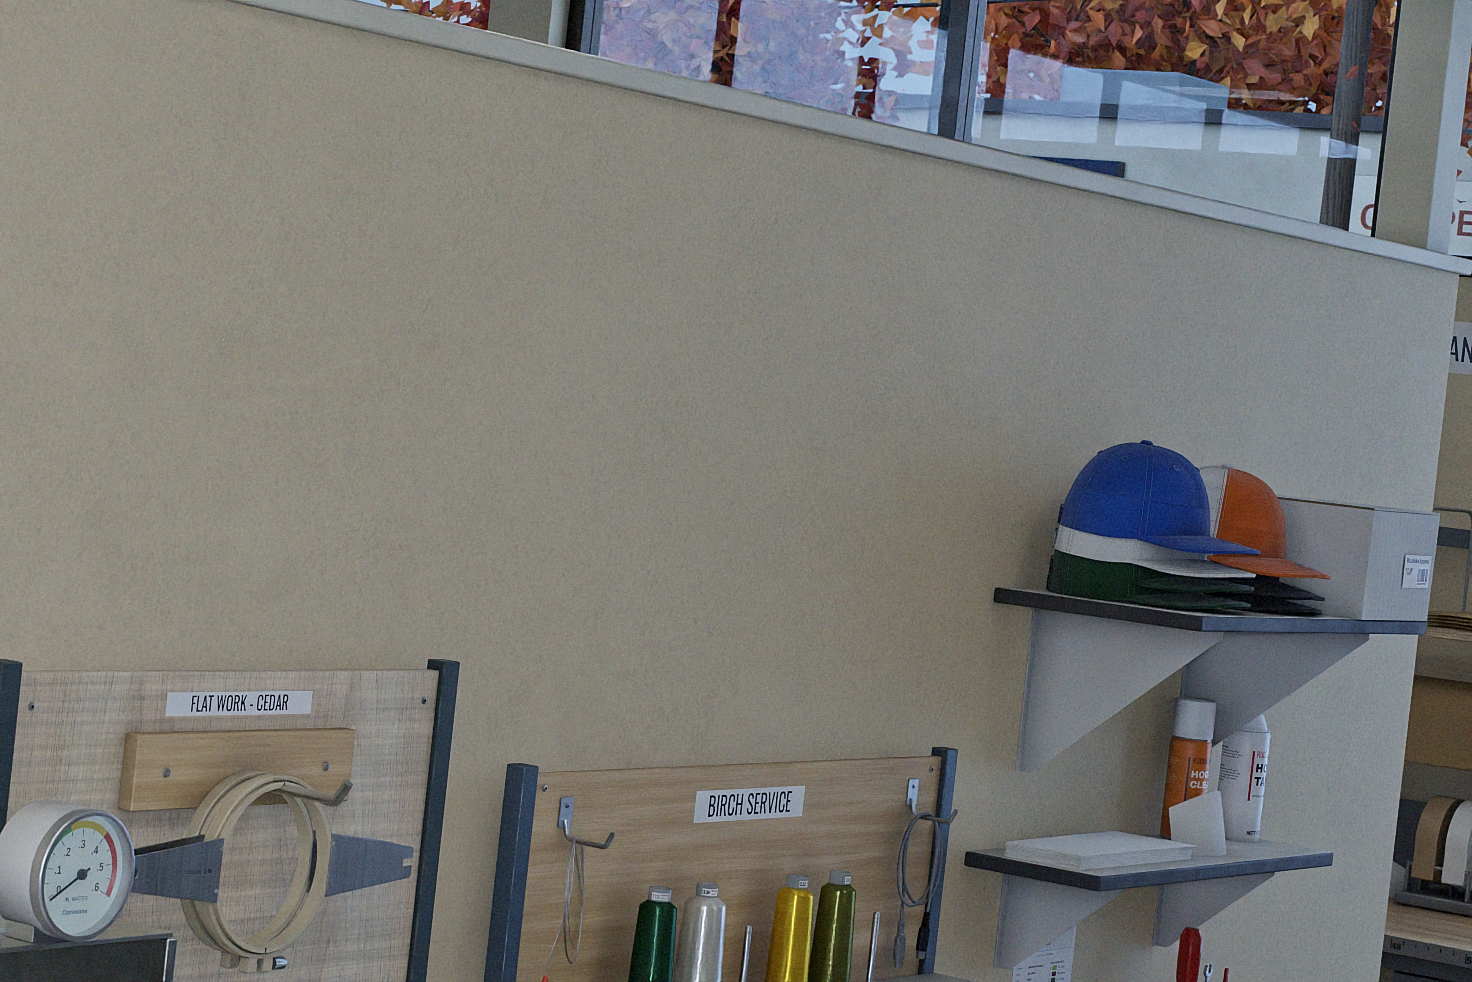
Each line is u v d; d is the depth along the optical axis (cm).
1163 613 441.5
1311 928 544.5
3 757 310.4
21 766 313.1
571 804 379.5
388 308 353.2
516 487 372.9
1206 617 439.4
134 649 328.9
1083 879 446.3
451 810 369.6
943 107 839.6
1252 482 470.4
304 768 341.2
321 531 348.4
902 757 435.2
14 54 309.1
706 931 392.0
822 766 419.5
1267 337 511.6
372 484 353.9
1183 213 486.9
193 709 330.3
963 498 447.1
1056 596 450.3
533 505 375.6
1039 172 451.2
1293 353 519.0
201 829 327.4
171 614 332.4
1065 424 466.3
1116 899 491.7
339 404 348.7
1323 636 489.9
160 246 326.2
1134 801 493.0
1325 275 524.9
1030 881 464.2
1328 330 527.7
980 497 450.5
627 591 390.9
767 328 407.7
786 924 407.1
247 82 333.3
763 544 411.6
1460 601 753.6
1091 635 460.5
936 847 436.3
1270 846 499.1
